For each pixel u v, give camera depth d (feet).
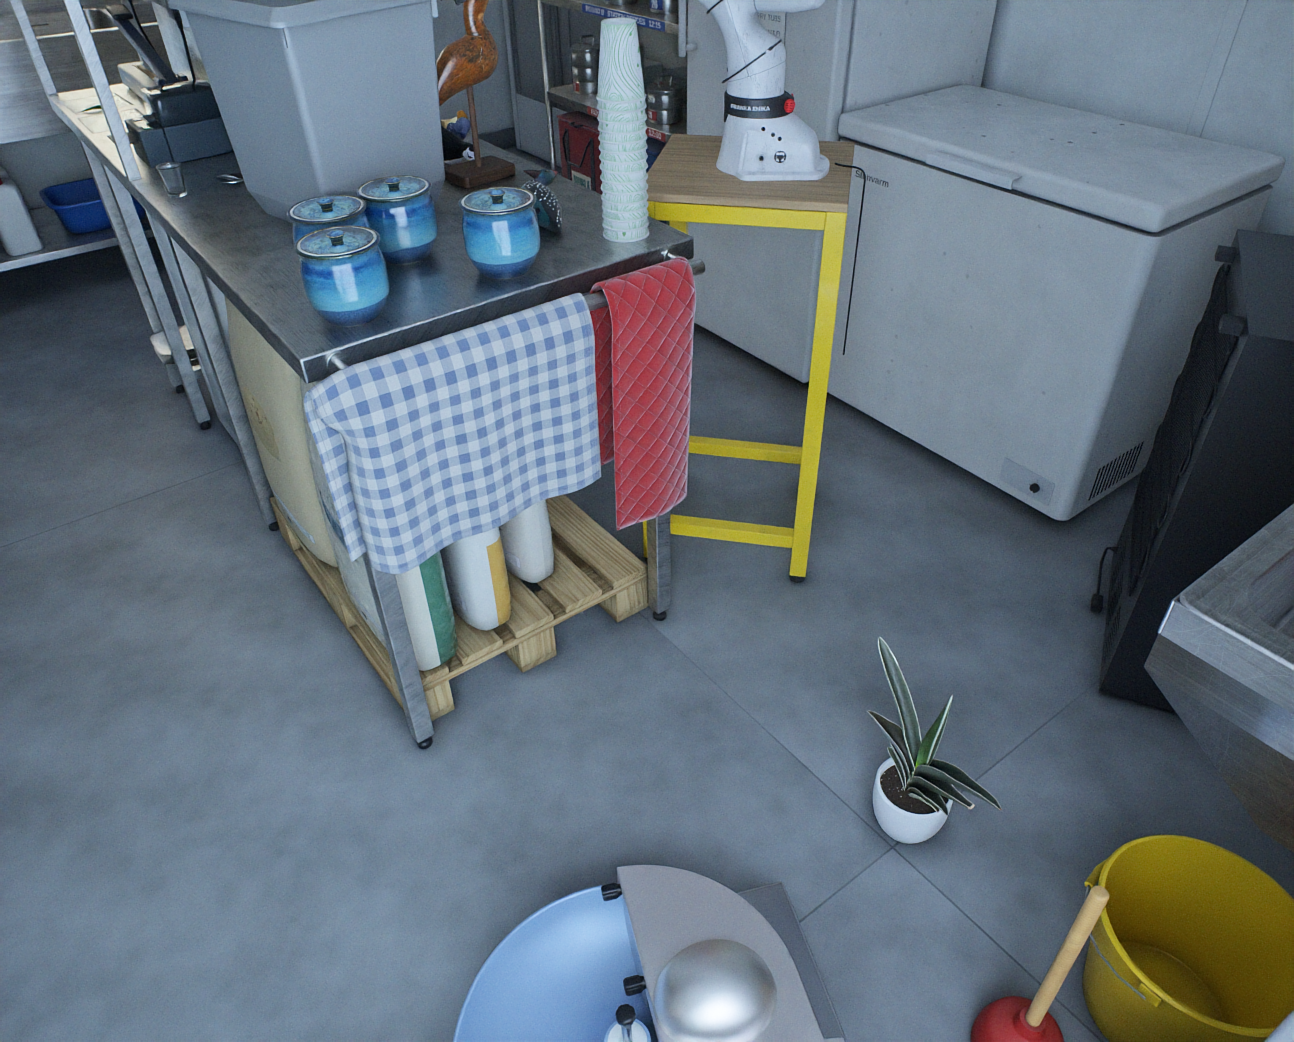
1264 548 3.228
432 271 4.915
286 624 7.105
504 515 4.934
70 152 12.691
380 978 4.962
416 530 4.596
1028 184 6.740
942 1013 4.771
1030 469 7.732
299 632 7.035
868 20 7.640
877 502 8.184
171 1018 4.816
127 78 7.994
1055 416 7.336
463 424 4.498
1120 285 6.489
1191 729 3.242
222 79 5.074
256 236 5.368
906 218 7.763
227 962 5.043
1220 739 3.145
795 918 4.947
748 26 5.474
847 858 5.477
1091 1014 4.729
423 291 4.719
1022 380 7.457
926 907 5.226
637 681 6.597
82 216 11.656
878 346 8.590
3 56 10.168
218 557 7.747
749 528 7.204
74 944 5.138
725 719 6.314
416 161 5.424
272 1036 4.737
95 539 7.965
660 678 6.615
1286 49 6.942
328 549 6.794
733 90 5.700
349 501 4.566
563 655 6.806
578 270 4.887
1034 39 8.426
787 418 9.289
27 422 9.502
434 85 5.294
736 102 5.705
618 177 4.962
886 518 8.004
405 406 4.243
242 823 5.729
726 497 8.277
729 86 5.723
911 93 8.380
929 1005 4.803
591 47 11.863
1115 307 6.582
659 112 10.979
